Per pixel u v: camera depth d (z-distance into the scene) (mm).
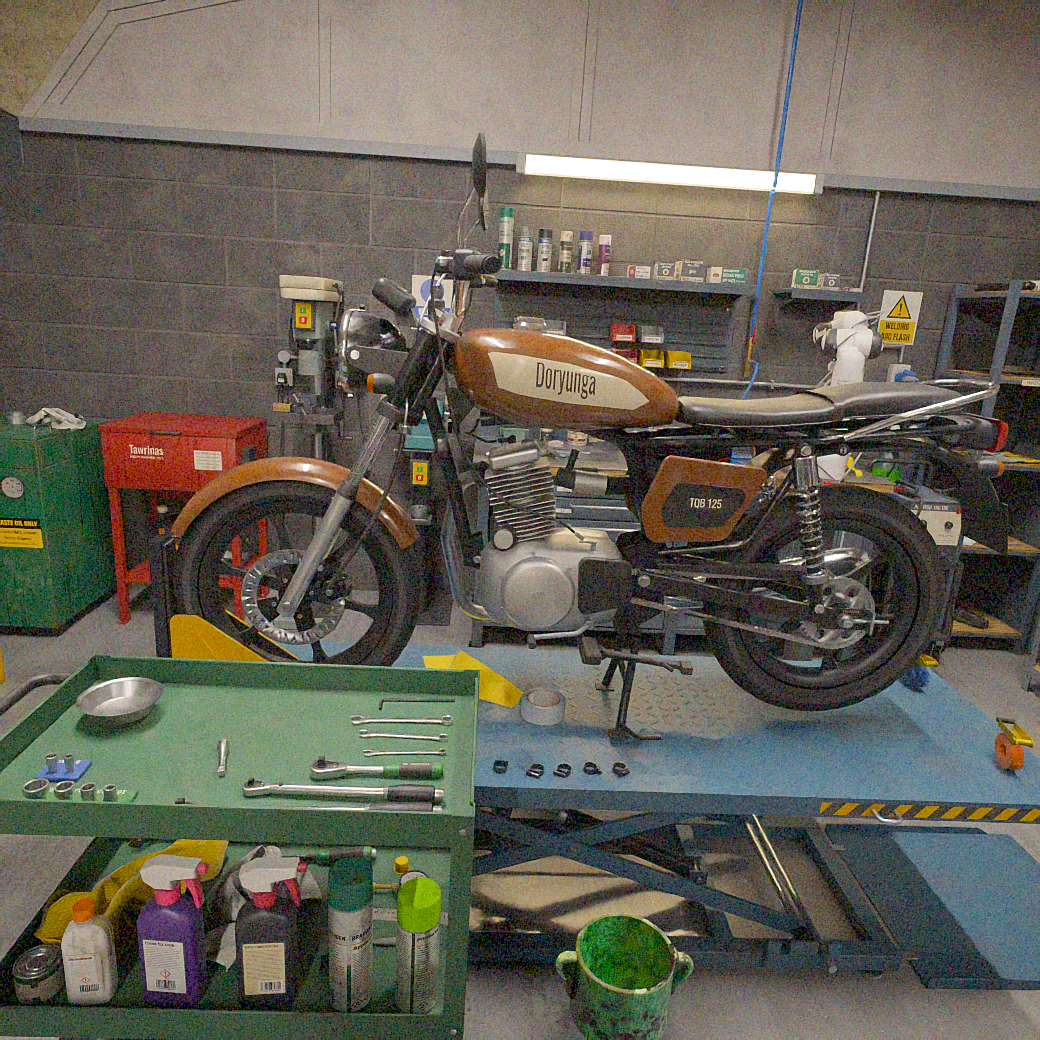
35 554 3239
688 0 3430
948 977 1862
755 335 3842
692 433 1817
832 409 1623
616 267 3730
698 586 1717
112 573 3813
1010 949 1960
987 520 1801
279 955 1101
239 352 3790
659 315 3788
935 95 3567
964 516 1894
